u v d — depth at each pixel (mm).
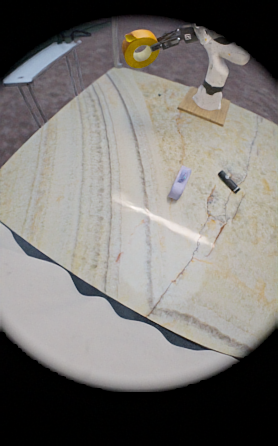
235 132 871
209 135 847
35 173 709
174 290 531
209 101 877
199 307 509
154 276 548
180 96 992
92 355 196
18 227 601
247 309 504
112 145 790
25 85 1008
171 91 1013
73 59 2957
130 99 956
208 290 532
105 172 721
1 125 2074
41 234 594
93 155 760
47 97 2346
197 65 2975
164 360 257
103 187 688
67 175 708
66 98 2327
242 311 502
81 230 607
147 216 640
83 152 766
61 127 837
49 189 676
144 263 565
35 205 643
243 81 2841
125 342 294
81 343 198
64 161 740
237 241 608
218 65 715
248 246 600
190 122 884
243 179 733
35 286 302
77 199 661
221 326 483
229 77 2854
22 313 181
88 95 967
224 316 496
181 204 667
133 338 322
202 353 428
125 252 579
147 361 223
